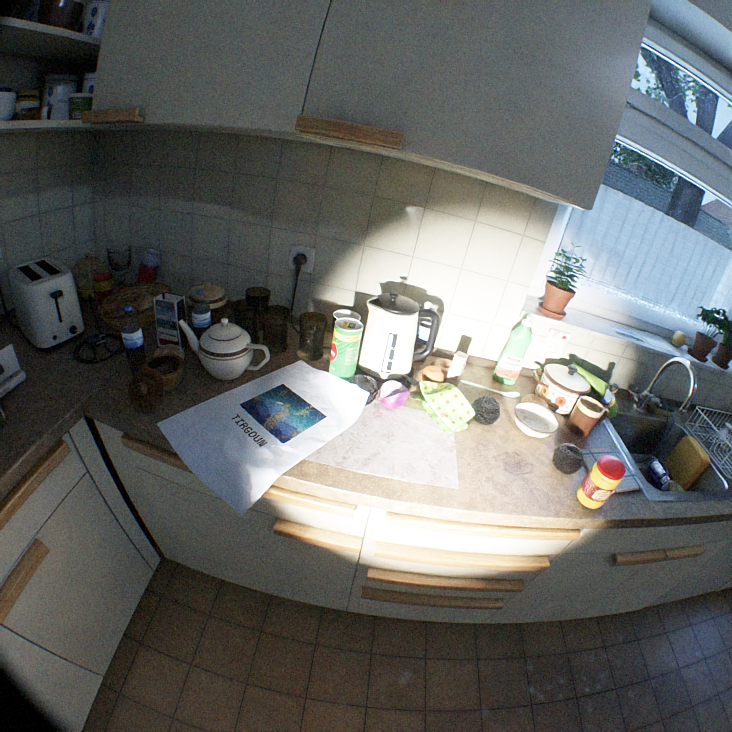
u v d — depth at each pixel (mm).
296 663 787
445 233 957
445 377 1005
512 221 939
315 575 802
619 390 1201
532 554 736
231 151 825
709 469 908
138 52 421
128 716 398
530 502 653
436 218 937
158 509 699
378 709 713
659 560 767
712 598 1208
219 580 952
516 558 722
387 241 968
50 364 541
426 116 539
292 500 582
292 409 720
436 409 827
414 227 949
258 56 468
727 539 829
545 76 497
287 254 980
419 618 961
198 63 458
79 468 512
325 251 979
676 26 721
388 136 531
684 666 878
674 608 1170
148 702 470
